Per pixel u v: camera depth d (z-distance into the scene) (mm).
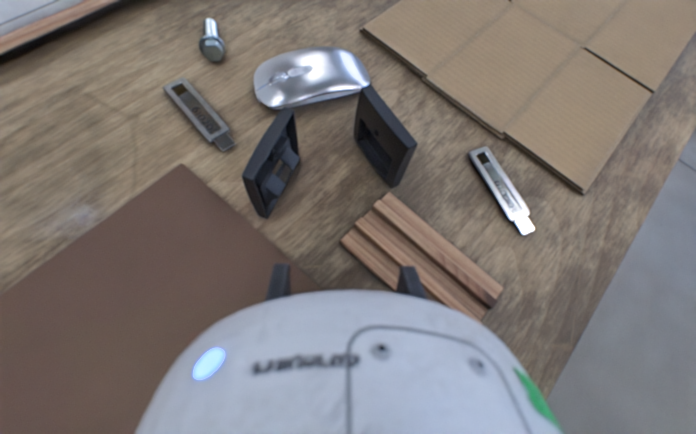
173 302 233
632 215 311
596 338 1147
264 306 62
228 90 314
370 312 57
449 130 326
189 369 54
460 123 331
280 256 254
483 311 254
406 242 268
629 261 1279
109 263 238
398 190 293
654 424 1060
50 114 283
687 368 1142
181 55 324
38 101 287
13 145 269
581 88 359
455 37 368
